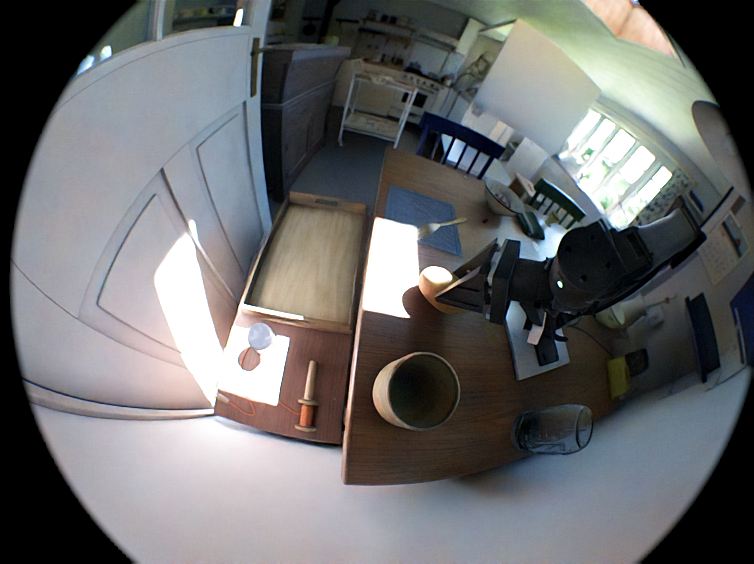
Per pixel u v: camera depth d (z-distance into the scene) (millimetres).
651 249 120
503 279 207
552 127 1297
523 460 284
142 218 198
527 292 217
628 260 135
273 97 714
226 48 188
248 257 784
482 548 70
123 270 168
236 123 415
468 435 262
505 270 216
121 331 164
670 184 616
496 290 219
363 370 276
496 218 570
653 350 441
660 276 459
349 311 621
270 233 628
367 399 258
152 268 246
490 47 1406
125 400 133
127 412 115
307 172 1560
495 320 243
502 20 998
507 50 836
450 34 1710
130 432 91
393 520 136
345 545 85
